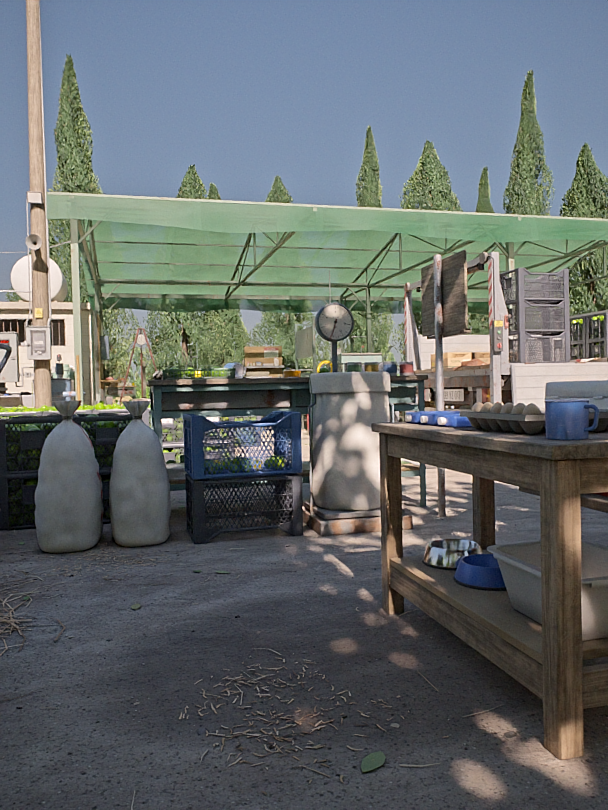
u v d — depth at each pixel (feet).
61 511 9.742
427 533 10.660
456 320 11.447
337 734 4.526
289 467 11.314
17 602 7.595
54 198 24.675
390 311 56.792
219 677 5.481
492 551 5.199
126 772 4.129
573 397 6.842
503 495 14.132
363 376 10.851
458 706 4.884
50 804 3.823
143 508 10.047
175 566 8.988
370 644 6.108
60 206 24.663
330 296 54.354
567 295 20.659
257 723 4.702
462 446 5.305
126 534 10.084
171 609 7.207
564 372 19.513
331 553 9.523
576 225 30.289
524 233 29.557
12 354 29.511
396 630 6.441
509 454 4.649
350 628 6.521
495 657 4.909
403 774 4.043
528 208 68.041
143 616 6.999
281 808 3.742
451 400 22.195
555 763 4.127
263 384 12.207
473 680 5.305
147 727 4.676
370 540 10.259
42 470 9.865
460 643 6.072
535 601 4.854
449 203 65.420
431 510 12.601
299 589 7.826
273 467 11.440
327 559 9.190
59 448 9.896
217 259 45.238
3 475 11.608
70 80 57.133
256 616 6.930
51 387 32.567
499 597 5.520
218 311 62.293
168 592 7.825
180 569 8.826
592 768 4.065
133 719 4.797
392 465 6.875
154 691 5.243
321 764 4.168
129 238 41.008
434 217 28.528
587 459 4.189
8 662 5.876
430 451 5.874
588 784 3.905
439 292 11.876
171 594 7.745
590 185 68.031
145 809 3.759
